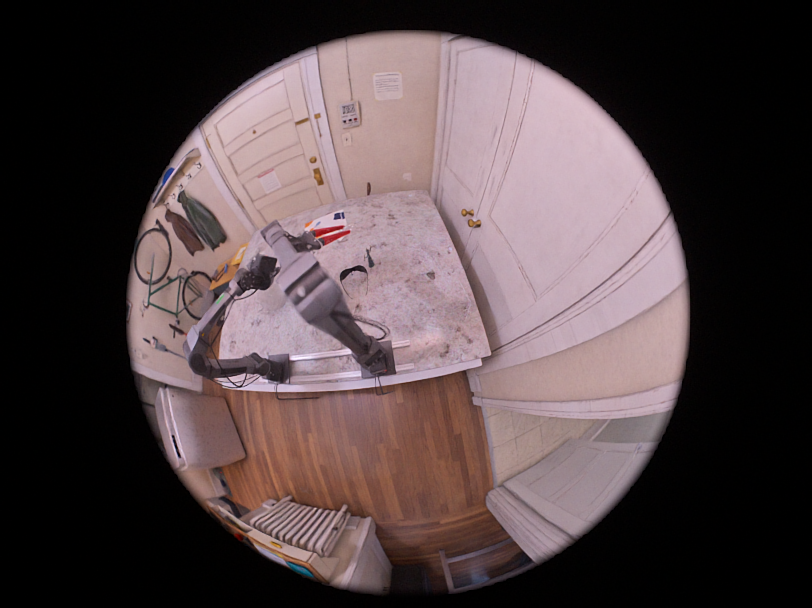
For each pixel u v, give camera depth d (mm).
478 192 734
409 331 700
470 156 670
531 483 747
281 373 593
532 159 341
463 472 1046
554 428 1118
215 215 847
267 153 684
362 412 1269
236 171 649
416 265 824
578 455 702
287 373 598
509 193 533
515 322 705
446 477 1035
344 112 613
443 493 965
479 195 735
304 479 961
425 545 657
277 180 949
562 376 432
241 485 719
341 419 1238
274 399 1258
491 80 205
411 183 1349
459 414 1260
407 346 673
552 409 447
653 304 101
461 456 1111
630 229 131
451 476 1036
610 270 225
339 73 296
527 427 1164
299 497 852
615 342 228
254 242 962
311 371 632
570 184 258
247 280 356
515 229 579
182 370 875
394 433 1205
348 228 939
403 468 1080
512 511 553
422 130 874
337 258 848
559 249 394
